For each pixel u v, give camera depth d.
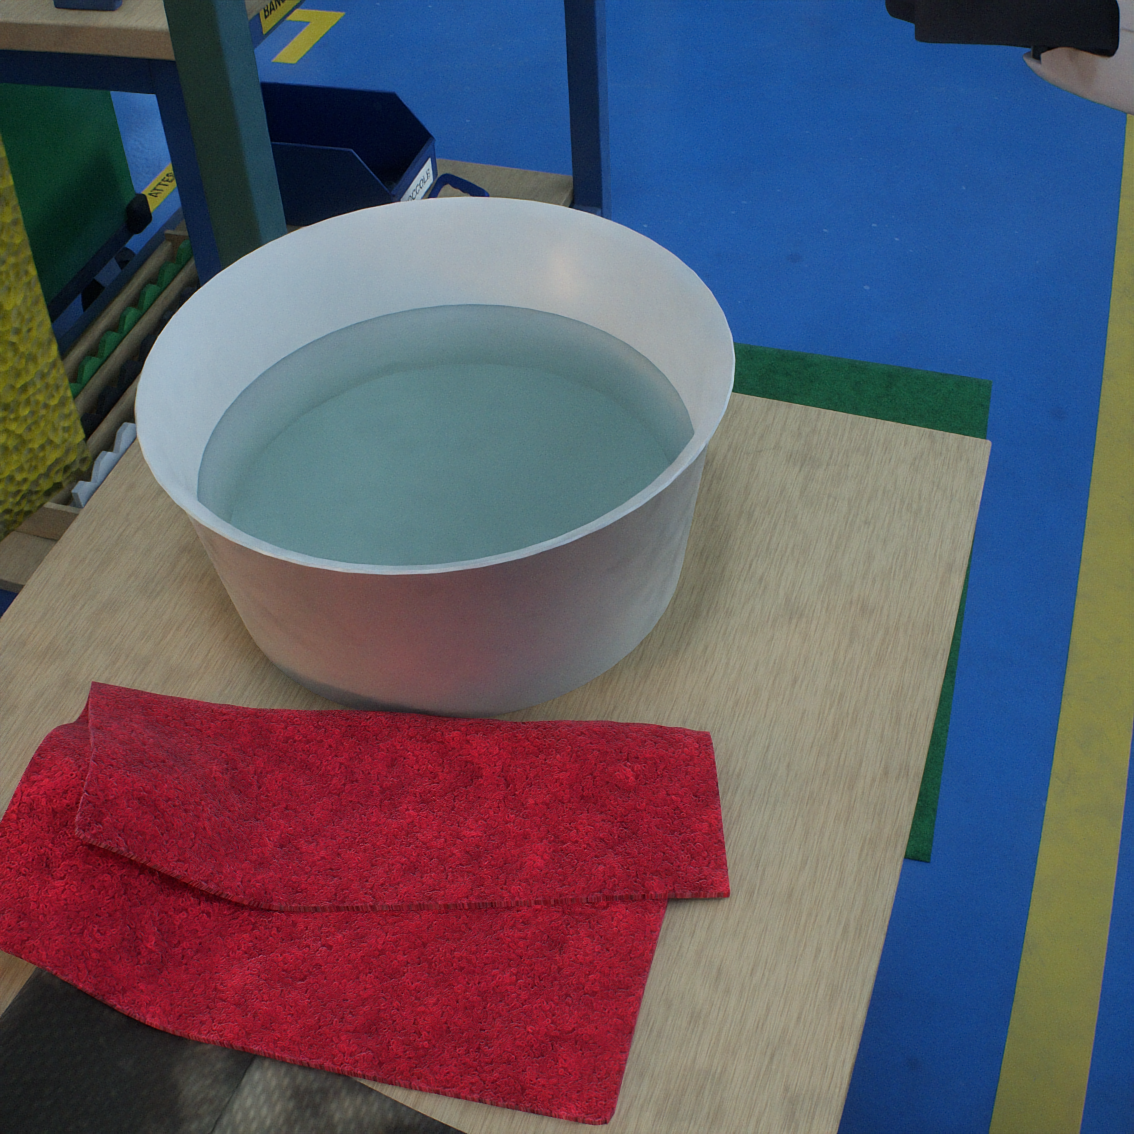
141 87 0.987
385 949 0.582
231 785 0.617
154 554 0.745
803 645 0.688
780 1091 0.540
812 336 2.060
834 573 0.719
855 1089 1.312
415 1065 0.548
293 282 0.737
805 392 1.974
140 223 2.014
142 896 0.575
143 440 0.628
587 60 1.789
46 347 0.229
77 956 0.552
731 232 2.242
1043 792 1.526
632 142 2.436
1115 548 1.761
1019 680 1.629
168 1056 0.553
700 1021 0.561
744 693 0.670
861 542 0.732
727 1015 0.562
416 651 0.621
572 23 1.758
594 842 0.609
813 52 2.644
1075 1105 1.287
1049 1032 1.339
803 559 0.726
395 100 1.896
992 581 1.732
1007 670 1.640
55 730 0.598
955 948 1.406
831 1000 0.565
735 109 2.503
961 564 0.720
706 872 0.598
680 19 2.751
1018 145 2.405
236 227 0.801
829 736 0.652
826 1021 0.559
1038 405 1.946
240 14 0.727
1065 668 1.638
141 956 0.566
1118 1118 1.275
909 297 2.117
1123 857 1.466
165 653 0.699
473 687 0.646
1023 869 1.463
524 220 0.742
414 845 0.611
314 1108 0.540
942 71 2.587
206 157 0.772
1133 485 1.835
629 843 0.608
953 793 1.530
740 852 0.613
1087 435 1.903
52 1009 0.545
